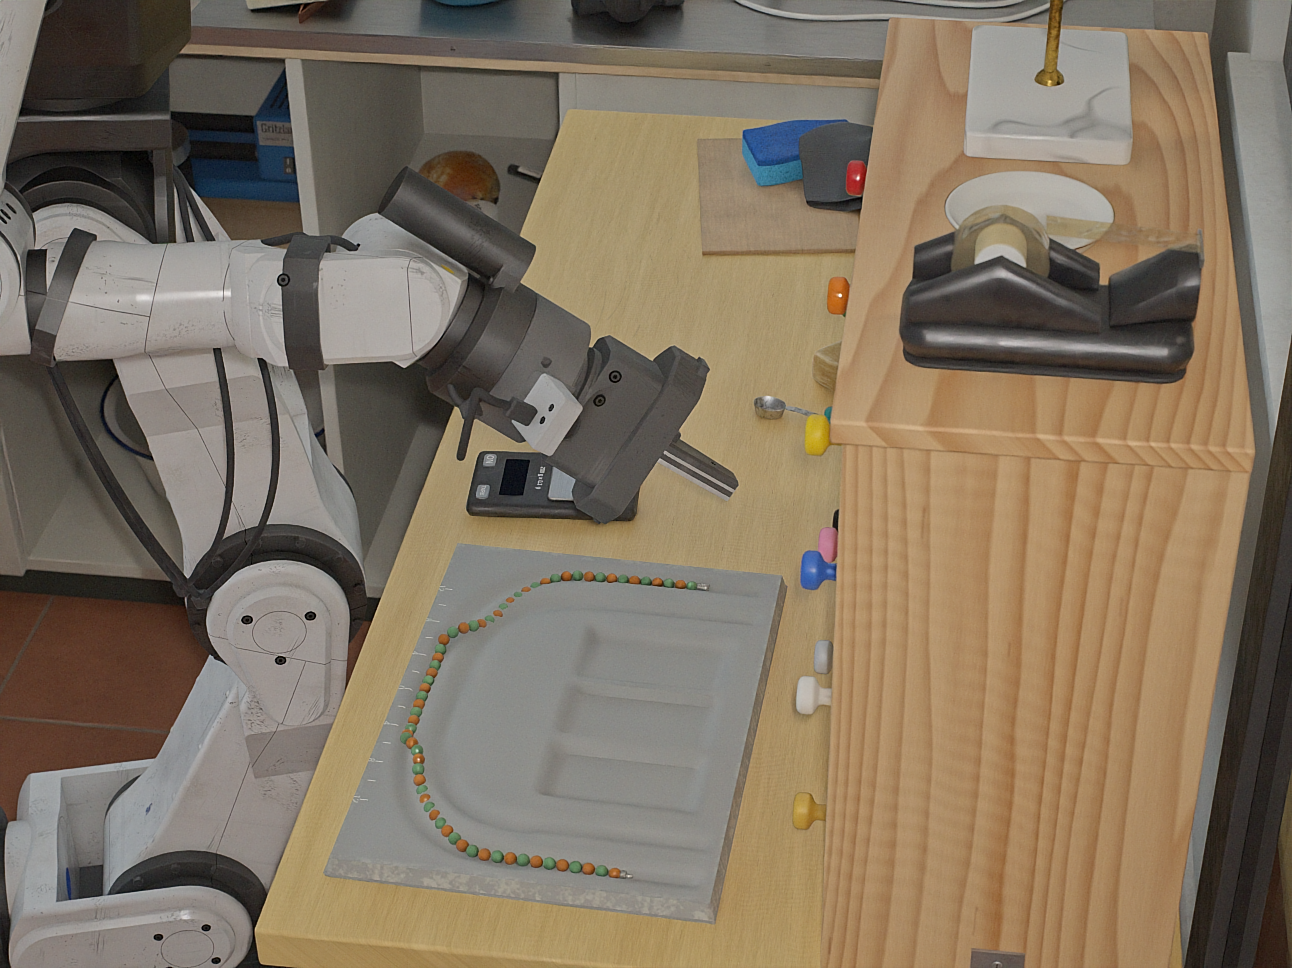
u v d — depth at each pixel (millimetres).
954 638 1215
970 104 1385
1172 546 1162
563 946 1386
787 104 2340
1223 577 1169
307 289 1400
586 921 1402
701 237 2069
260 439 1814
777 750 1523
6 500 2754
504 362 1454
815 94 2329
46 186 1659
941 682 1233
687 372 1501
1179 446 1125
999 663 1220
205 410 1779
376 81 2698
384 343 1424
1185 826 1265
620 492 1513
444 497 1756
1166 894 1295
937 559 1188
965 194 1294
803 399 1857
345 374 2656
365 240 1463
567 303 1981
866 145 2099
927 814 1287
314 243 1417
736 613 1622
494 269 1462
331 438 2658
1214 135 1383
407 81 2845
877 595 1206
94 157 1685
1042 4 2363
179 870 2026
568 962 1377
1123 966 1331
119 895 2015
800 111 2342
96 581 2884
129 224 1687
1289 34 2322
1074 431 1134
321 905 1416
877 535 1185
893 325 1216
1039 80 1405
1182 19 2772
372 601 2838
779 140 2148
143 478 2957
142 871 2026
